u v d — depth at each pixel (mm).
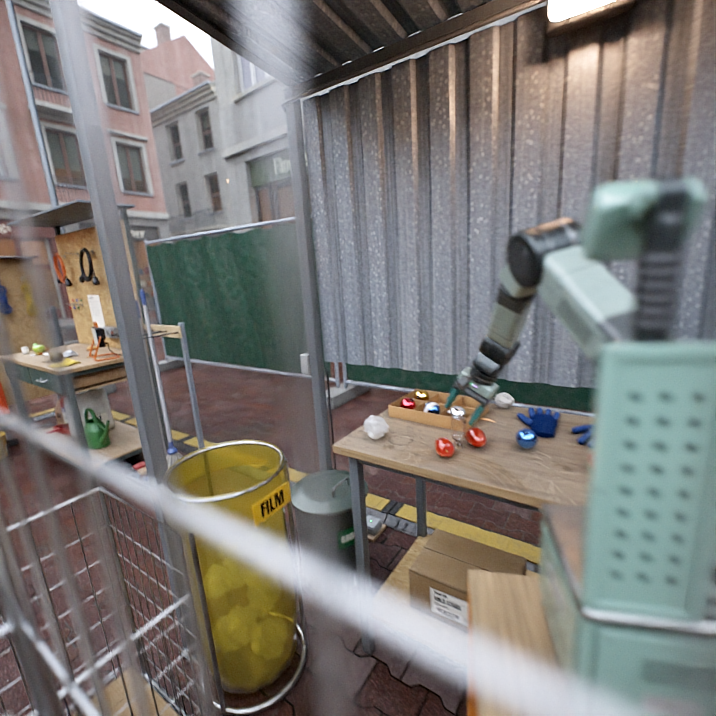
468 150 1400
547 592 580
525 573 1391
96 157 140
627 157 1150
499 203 1386
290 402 4284
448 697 1281
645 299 349
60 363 210
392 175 1588
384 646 1470
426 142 1483
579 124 1197
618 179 1173
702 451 363
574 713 82
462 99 1379
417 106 1472
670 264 335
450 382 3503
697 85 1037
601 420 374
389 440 1254
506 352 905
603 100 1164
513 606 708
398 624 106
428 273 1594
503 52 1279
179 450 3258
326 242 1829
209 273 5082
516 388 3188
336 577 124
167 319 5847
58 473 2997
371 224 1675
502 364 928
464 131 1399
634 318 365
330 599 119
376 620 109
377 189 1623
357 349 1866
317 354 1971
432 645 100
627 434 374
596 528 400
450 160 1435
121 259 148
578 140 1207
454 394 1044
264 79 91
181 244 5254
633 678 431
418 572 1364
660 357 350
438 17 1353
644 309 352
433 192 1495
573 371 1358
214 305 5180
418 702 1273
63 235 3307
